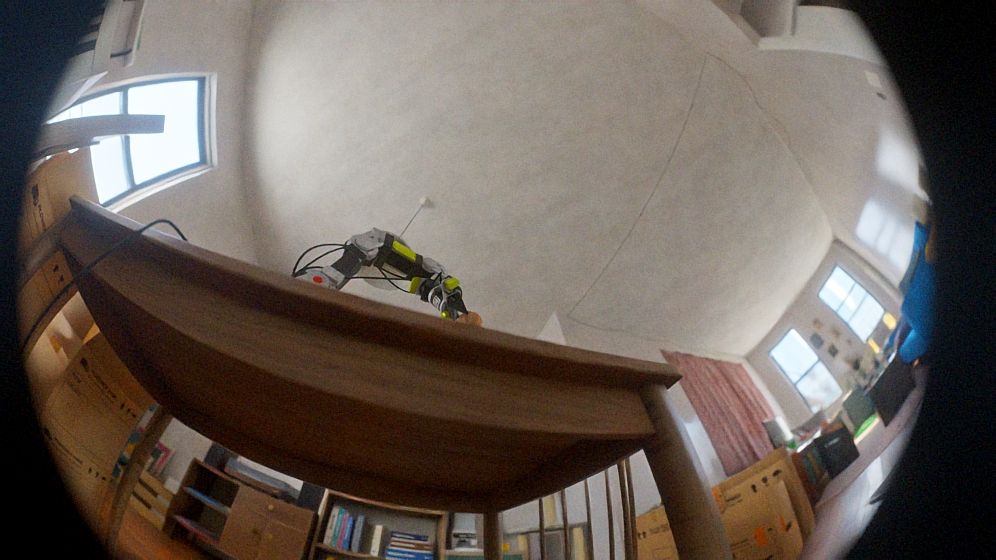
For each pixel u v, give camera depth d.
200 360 0.323
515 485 0.564
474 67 1.566
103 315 0.239
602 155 1.902
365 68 1.540
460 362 0.271
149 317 0.161
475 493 0.674
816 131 0.915
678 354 2.905
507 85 1.637
